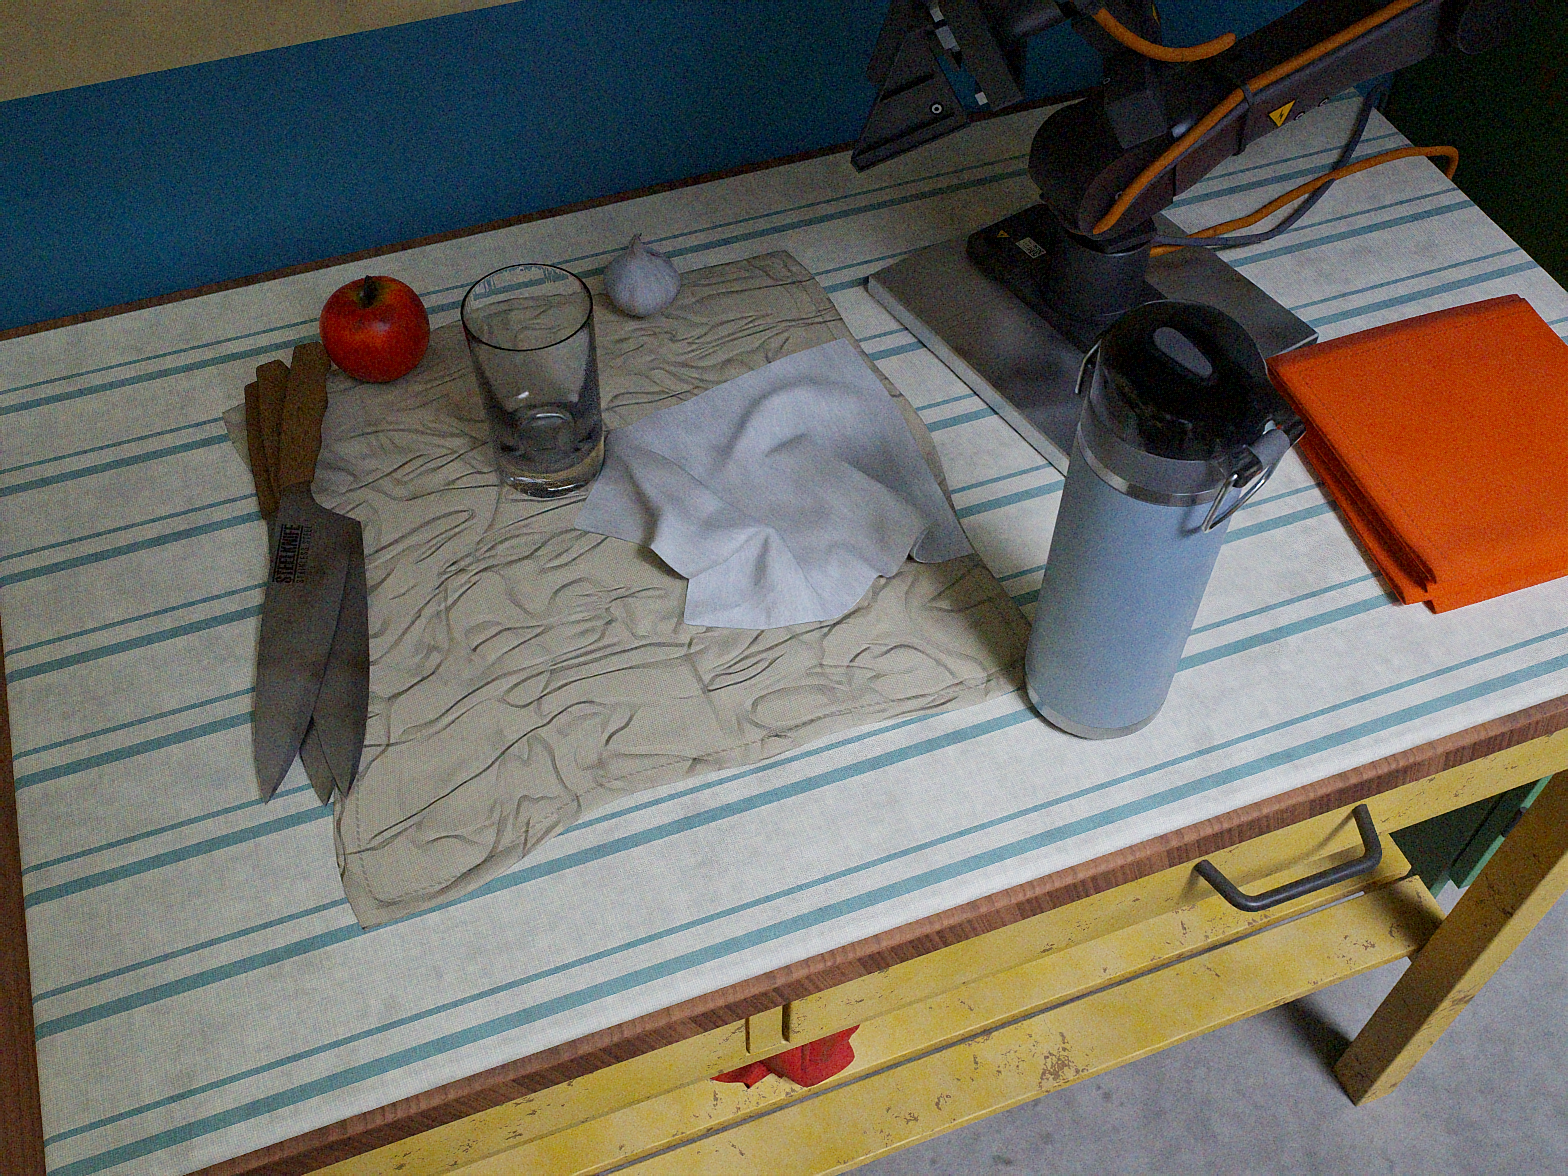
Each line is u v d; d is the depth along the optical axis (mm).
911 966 874
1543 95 1232
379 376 1000
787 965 782
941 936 804
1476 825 1573
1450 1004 1399
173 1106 723
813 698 866
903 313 1053
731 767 837
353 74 1032
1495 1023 1646
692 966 768
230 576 921
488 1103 757
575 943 775
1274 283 1091
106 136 1003
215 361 1036
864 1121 1295
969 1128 1573
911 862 804
